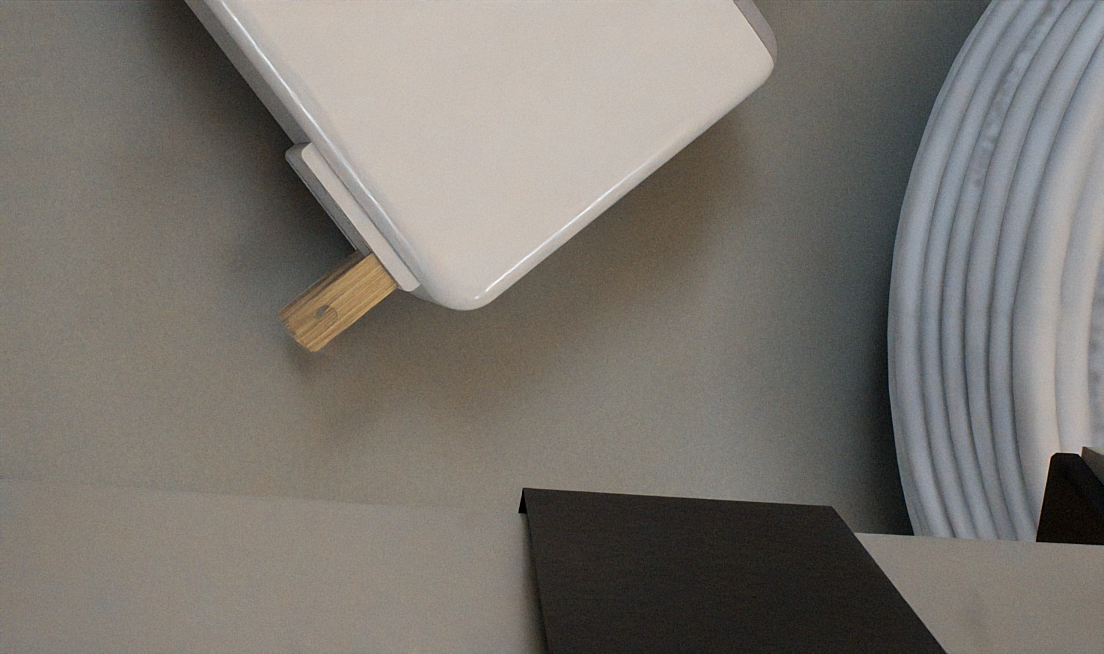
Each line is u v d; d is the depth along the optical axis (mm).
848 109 324
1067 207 277
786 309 324
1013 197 283
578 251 314
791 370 325
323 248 303
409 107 277
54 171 292
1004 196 286
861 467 330
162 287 298
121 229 295
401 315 307
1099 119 278
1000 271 282
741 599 55
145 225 296
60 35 291
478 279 281
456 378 310
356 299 284
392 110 276
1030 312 277
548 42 281
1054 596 62
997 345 281
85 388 296
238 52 279
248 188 300
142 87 294
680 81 287
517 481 314
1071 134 278
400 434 309
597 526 62
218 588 57
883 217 327
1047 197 277
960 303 291
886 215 327
